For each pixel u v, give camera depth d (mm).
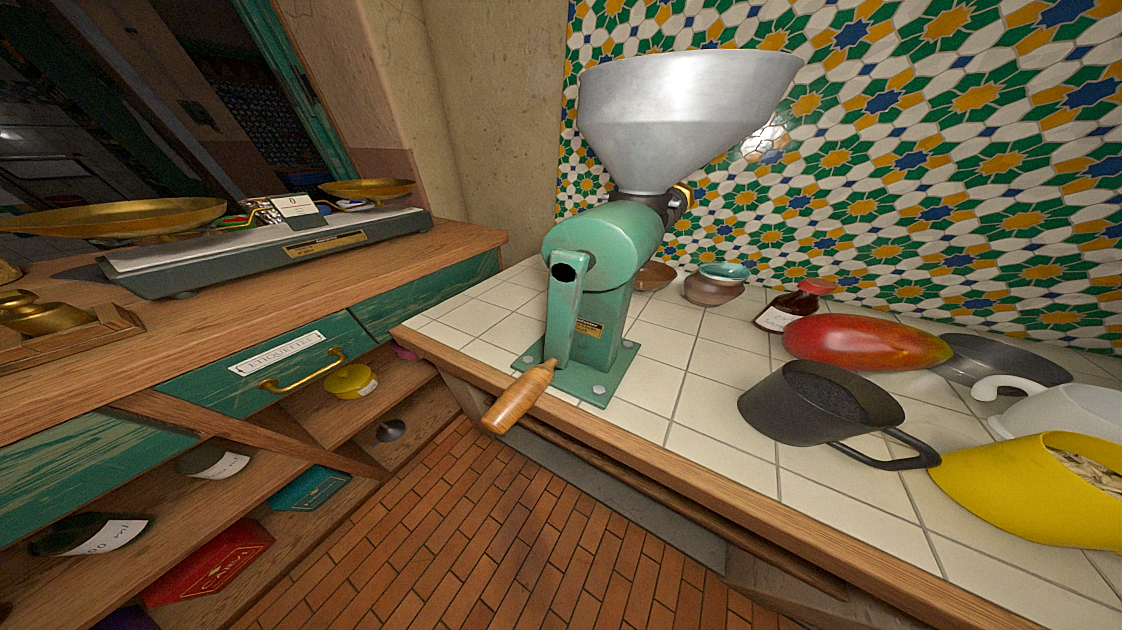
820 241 464
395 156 680
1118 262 331
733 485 239
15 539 245
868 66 325
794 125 387
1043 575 190
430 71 605
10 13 1977
